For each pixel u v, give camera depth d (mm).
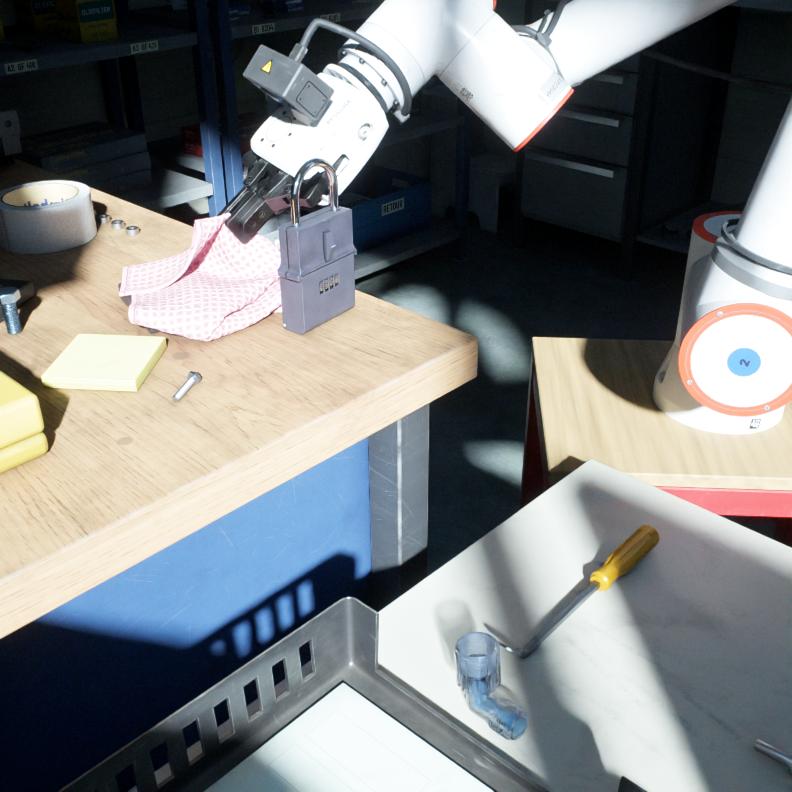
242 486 653
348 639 675
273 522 786
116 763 545
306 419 687
